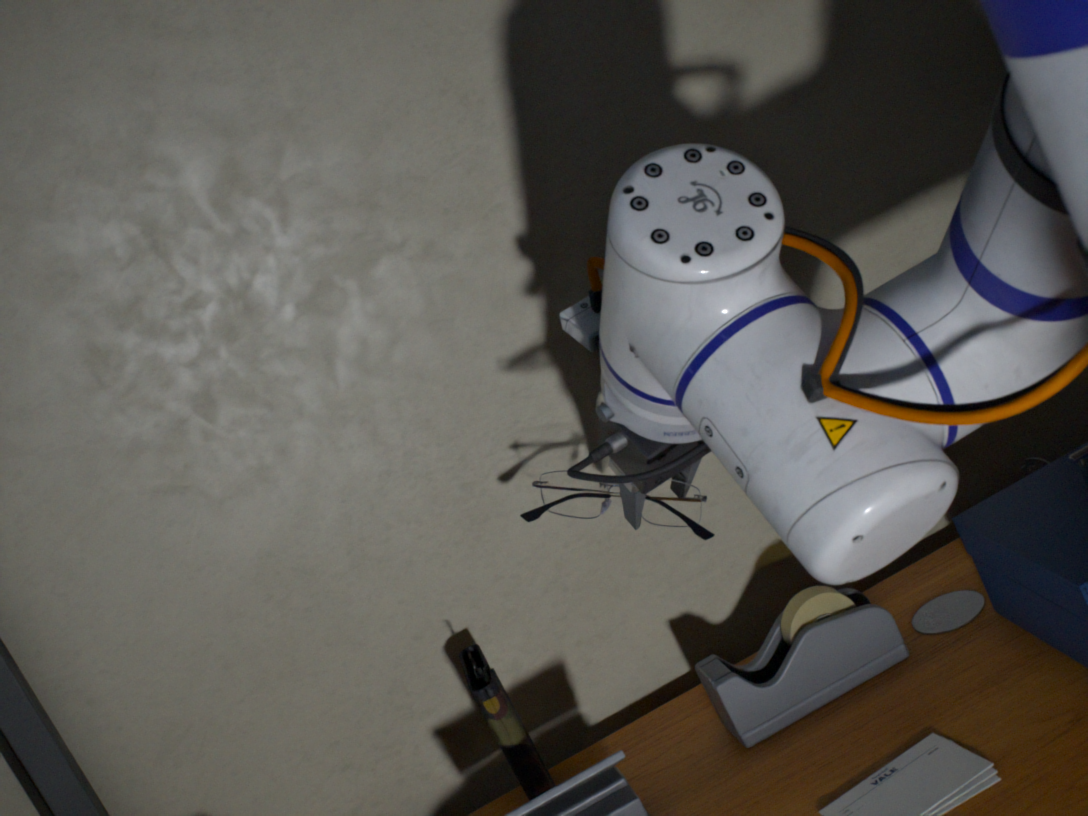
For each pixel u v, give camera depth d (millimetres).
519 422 1453
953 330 1006
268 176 1371
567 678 1503
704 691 1465
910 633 1401
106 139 1338
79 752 1419
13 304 1344
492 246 1421
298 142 1371
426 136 1393
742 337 1014
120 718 1421
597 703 1514
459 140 1399
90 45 1323
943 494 992
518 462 1459
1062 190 560
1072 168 541
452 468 1447
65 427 1370
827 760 1289
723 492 1505
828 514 971
